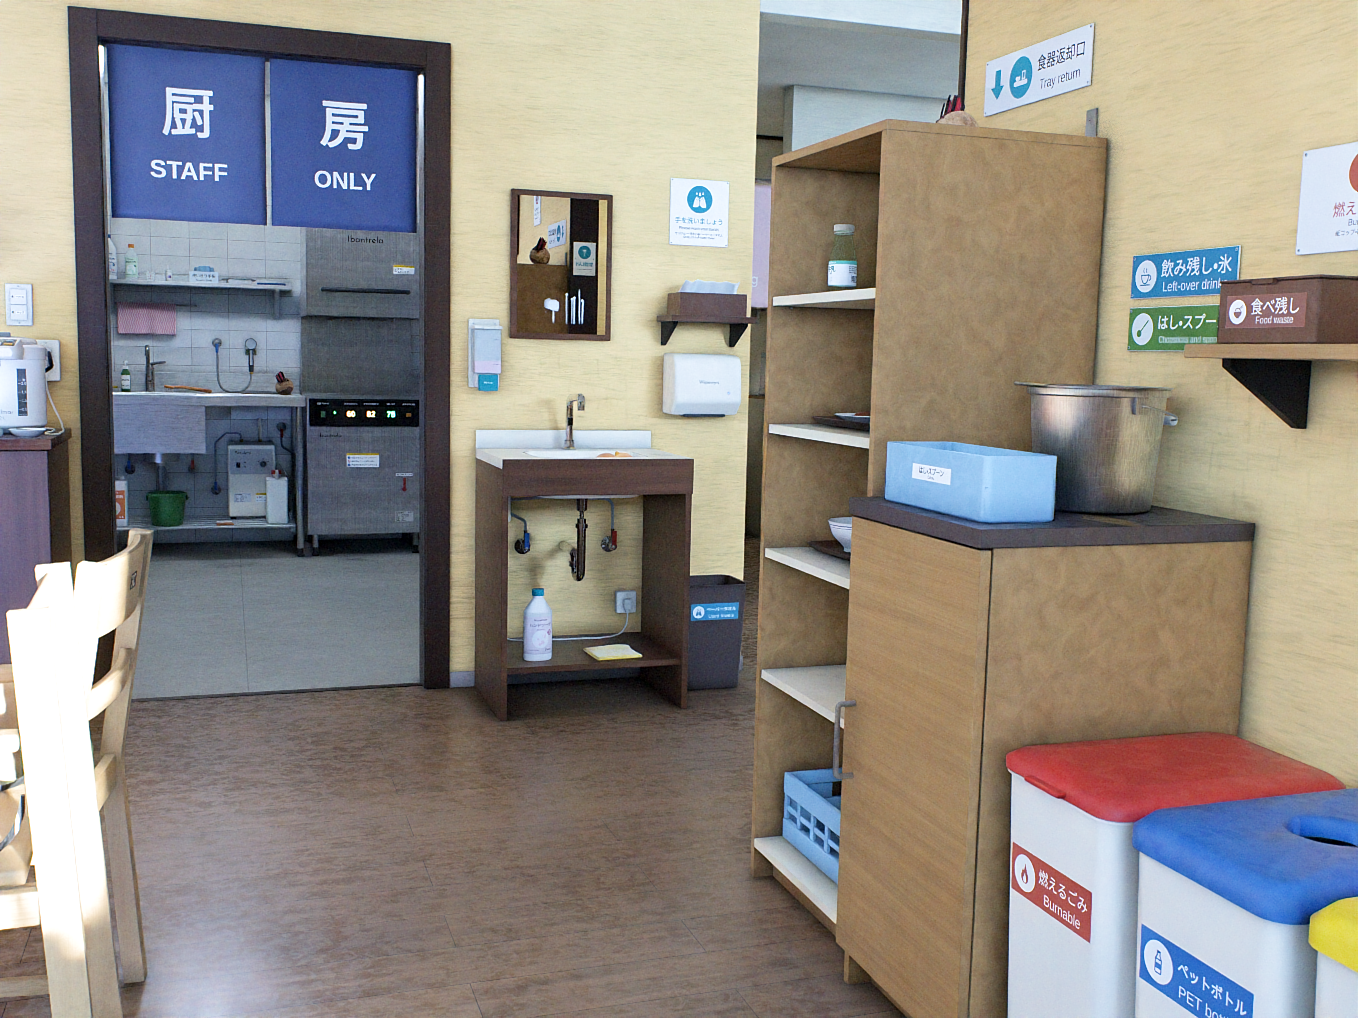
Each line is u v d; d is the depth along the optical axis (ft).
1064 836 5.827
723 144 14.752
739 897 9.034
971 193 7.521
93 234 12.783
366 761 11.822
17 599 11.529
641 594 15.066
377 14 13.415
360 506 23.484
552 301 14.274
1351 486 6.160
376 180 13.782
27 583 11.540
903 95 22.767
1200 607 6.662
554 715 13.465
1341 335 5.710
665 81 14.453
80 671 5.856
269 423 24.838
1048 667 6.412
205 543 24.592
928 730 6.715
